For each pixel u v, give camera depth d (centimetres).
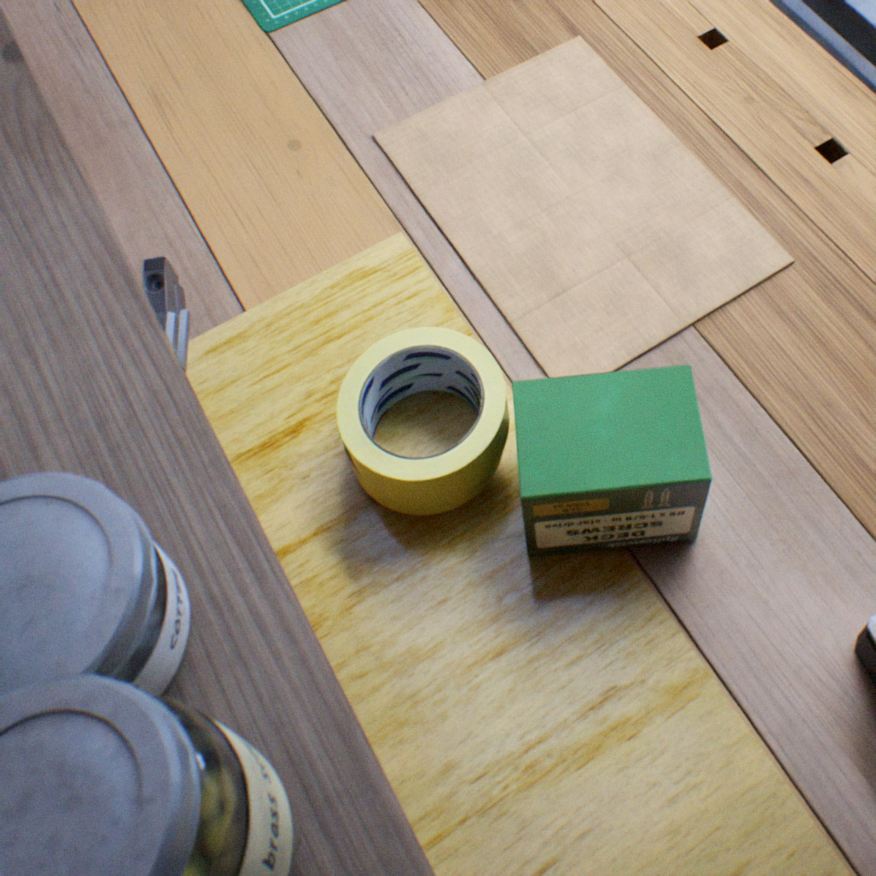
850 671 62.1
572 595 64.8
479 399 68.8
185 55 93.1
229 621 42.0
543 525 61.7
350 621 64.1
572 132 86.6
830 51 197.5
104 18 96.1
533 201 82.5
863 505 68.0
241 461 70.3
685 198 82.4
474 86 89.8
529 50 92.9
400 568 66.0
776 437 70.9
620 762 59.3
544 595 64.9
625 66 91.6
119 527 36.7
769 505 68.1
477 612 64.3
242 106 89.4
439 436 71.2
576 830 57.4
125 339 49.7
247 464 70.2
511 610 64.4
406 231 81.6
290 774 38.7
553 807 58.1
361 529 67.5
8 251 52.8
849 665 62.3
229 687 40.5
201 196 83.7
